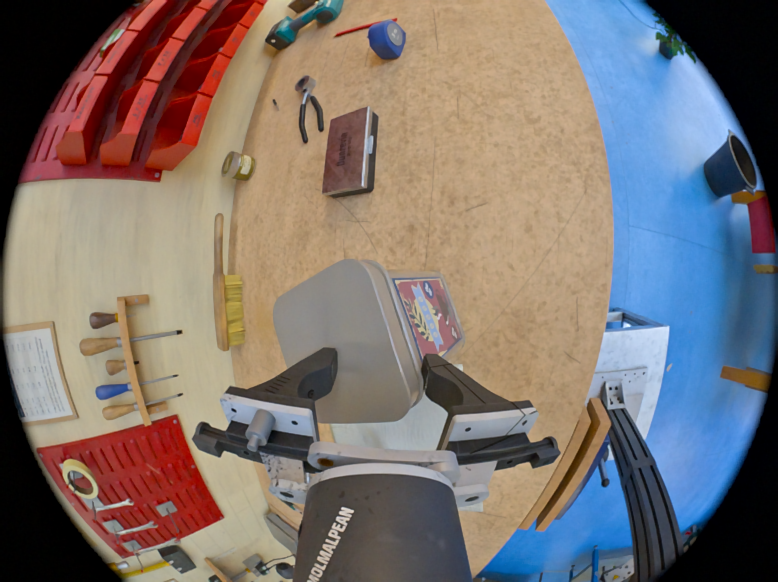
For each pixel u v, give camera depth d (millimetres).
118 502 165
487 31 209
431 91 271
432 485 63
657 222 648
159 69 144
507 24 189
